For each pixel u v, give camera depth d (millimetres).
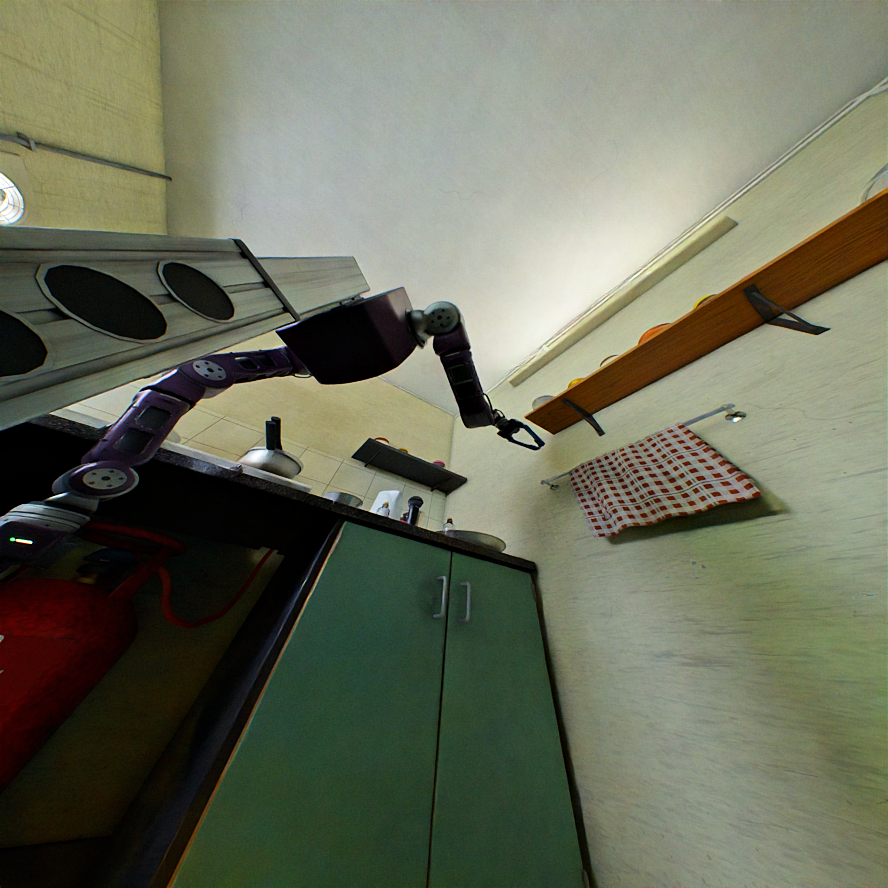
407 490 1580
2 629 378
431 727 473
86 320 178
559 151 1224
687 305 1092
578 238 1464
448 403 2491
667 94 1082
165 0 1010
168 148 1321
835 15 929
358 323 552
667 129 1150
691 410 817
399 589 608
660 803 453
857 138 941
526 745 535
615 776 507
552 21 980
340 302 581
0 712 351
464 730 496
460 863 387
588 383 1016
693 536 632
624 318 1381
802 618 453
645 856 434
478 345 2009
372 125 1209
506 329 1895
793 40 970
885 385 539
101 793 547
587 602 723
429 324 655
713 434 730
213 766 343
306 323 561
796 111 1088
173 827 315
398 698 475
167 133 1281
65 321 170
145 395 440
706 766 440
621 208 1356
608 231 1431
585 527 857
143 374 201
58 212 1157
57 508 324
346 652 479
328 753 389
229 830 310
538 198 1353
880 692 371
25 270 159
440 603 638
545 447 1251
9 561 278
